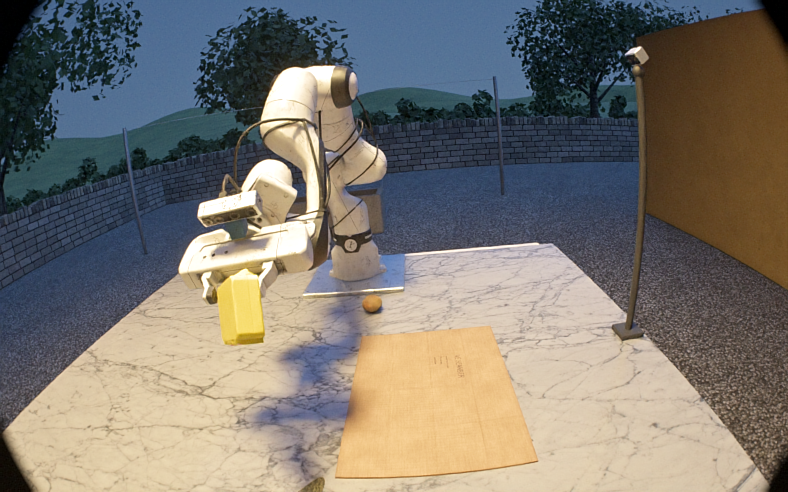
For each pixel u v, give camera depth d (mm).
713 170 3252
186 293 1251
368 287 1143
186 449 544
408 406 647
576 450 491
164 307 1144
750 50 2140
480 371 722
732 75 2543
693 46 3043
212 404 672
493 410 610
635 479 404
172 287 1321
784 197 2155
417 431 585
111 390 689
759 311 2048
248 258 490
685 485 357
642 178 651
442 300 1045
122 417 604
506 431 557
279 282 1281
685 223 3963
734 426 1226
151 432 574
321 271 1307
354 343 876
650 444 456
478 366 738
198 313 1086
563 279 1081
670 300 2540
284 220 573
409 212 6131
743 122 2573
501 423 577
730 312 2163
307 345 881
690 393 529
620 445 474
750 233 2727
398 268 1267
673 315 2332
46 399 612
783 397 1214
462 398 652
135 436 557
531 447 514
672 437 452
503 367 723
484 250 1391
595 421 539
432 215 5805
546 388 646
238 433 595
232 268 501
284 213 563
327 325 969
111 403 643
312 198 711
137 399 668
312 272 1345
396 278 1188
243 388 725
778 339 1668
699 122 3342
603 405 570
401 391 690
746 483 303
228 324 424
